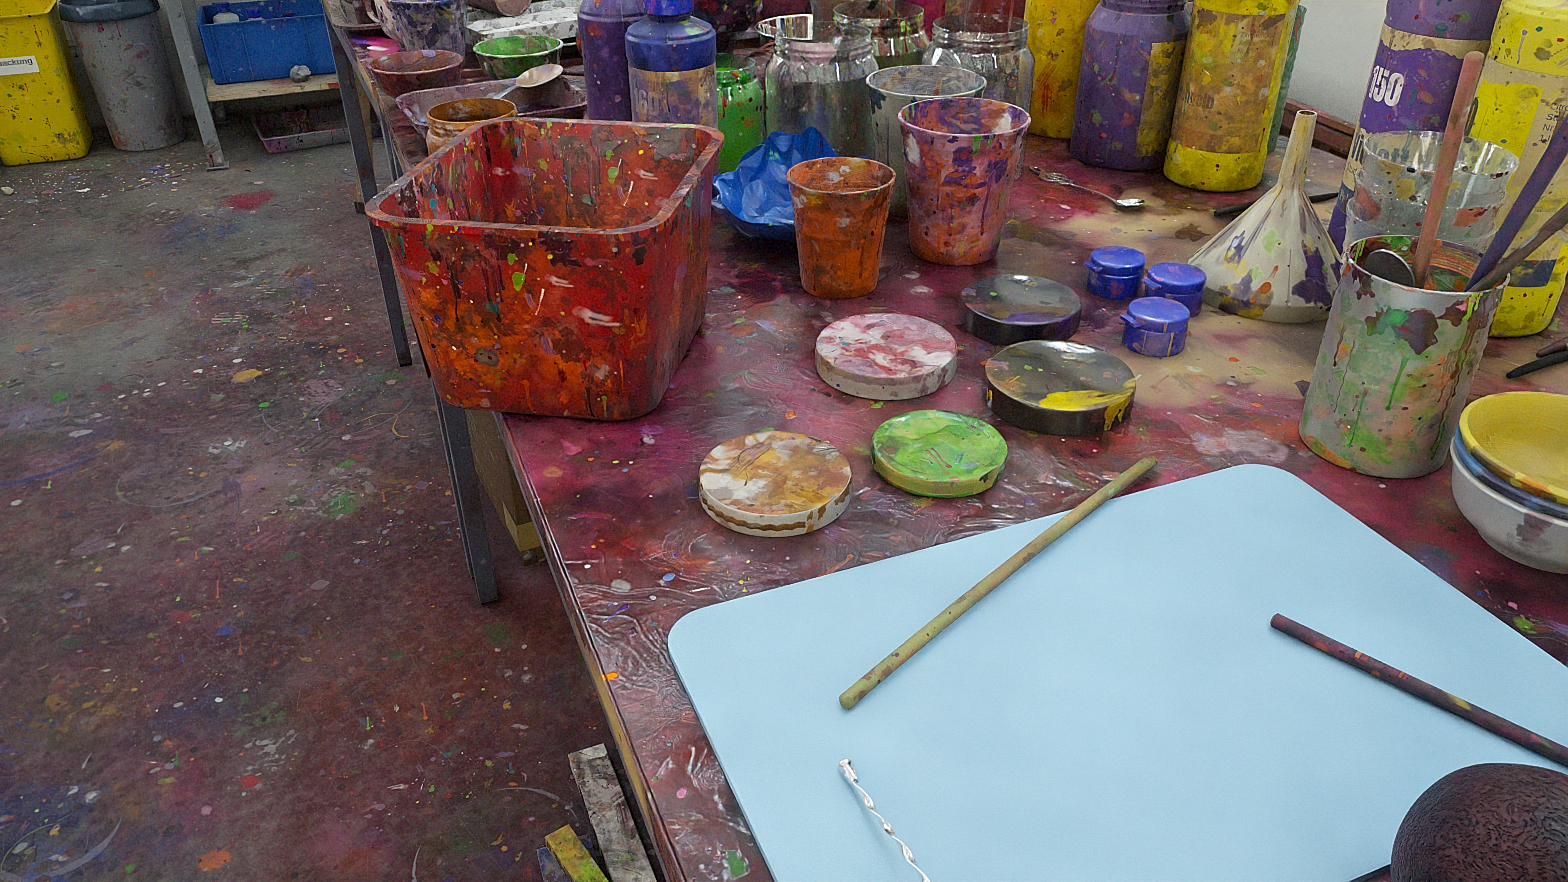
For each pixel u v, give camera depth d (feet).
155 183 10.586
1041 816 1.371
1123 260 2.597
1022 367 2.237
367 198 6.878
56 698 4.961
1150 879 1.295
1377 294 1.865
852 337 2.362
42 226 9.705
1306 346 2.412
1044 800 1.391
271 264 8.957
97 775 4.592
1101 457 2.059
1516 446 1.897
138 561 5.773
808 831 1.356
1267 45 2.982
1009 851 1.329
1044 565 1.777
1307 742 1.465
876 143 3.024
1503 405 1.878
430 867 4.203
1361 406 1.954
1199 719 1.500
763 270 2.780
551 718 4.826
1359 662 1.563
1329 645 1.588
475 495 5.126
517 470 2.131
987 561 1.787
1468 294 1.801
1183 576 1.750
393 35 4.674
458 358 2.142
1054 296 2.510
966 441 2.051
